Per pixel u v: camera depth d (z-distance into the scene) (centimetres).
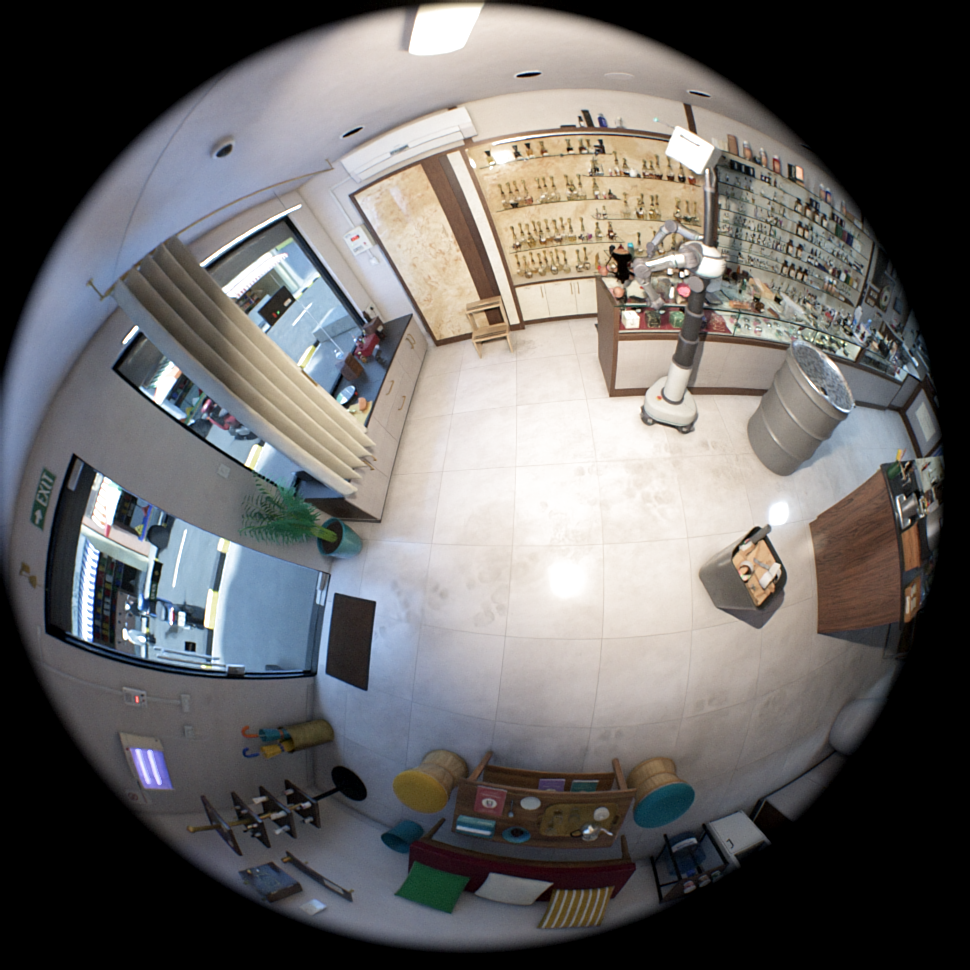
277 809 53.3
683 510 148.4
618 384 190.8
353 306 260.8
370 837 71.9
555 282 222.7
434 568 191.7
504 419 230.0
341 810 96.7
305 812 67.7
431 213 166.3
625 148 87.0
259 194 89.8
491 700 137.2
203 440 123.3
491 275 223.4
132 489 72.5
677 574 133.6
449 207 160.5
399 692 155.2
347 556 207.0
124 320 49.5
